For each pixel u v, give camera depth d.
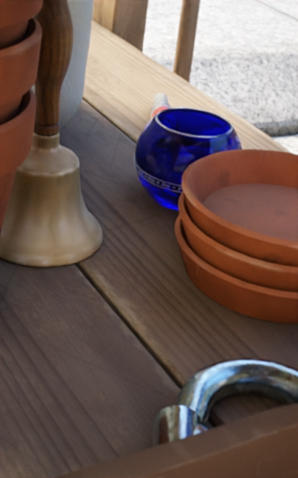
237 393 0.436
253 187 0.572
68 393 0.429
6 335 0.466
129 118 0.761
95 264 0.540
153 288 0.523
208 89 1.465
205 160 0.556
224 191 0.562
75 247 0.539
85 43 0.640
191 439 0.215
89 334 0.475
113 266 0.540
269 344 0.484
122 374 0.447
